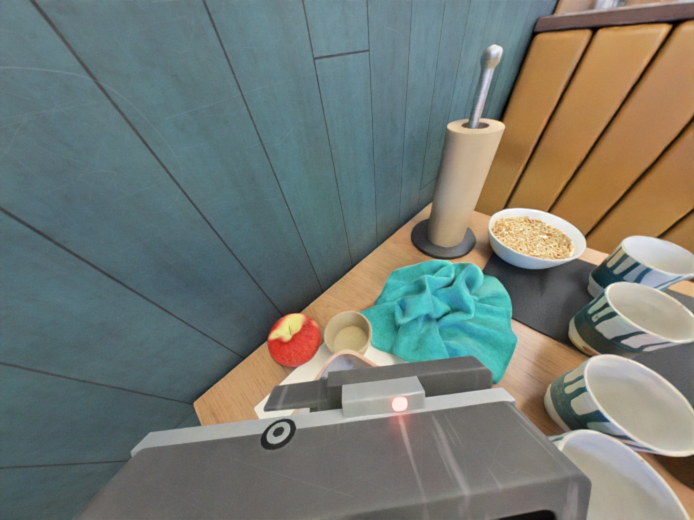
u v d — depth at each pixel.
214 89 0.169
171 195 0.181
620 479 0.172
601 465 0.184
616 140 0.560
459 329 0.336
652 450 0.160
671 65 0.454
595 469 0.190
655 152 0.527
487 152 0.308
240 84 0.179
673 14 0.429
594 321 0.258
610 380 0.224
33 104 0.117
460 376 0.062
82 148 0.136
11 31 0.103
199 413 0.291
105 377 0.209
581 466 0.202
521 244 0.379
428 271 0.403
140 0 0.125
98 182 0.148
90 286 0.170
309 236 0.324
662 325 0.242
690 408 0.173
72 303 0.167
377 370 0.064
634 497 0.162
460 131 0.300
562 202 0.712
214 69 0.163
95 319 0.182
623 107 0.528
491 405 0.054
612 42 0.490
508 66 0.567
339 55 0.228
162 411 0.278
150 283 0.200
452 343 0.303
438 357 0.286
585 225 0.704
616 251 0.304
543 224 0.416
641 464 0.157
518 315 0.342
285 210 0.271
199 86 0.162
